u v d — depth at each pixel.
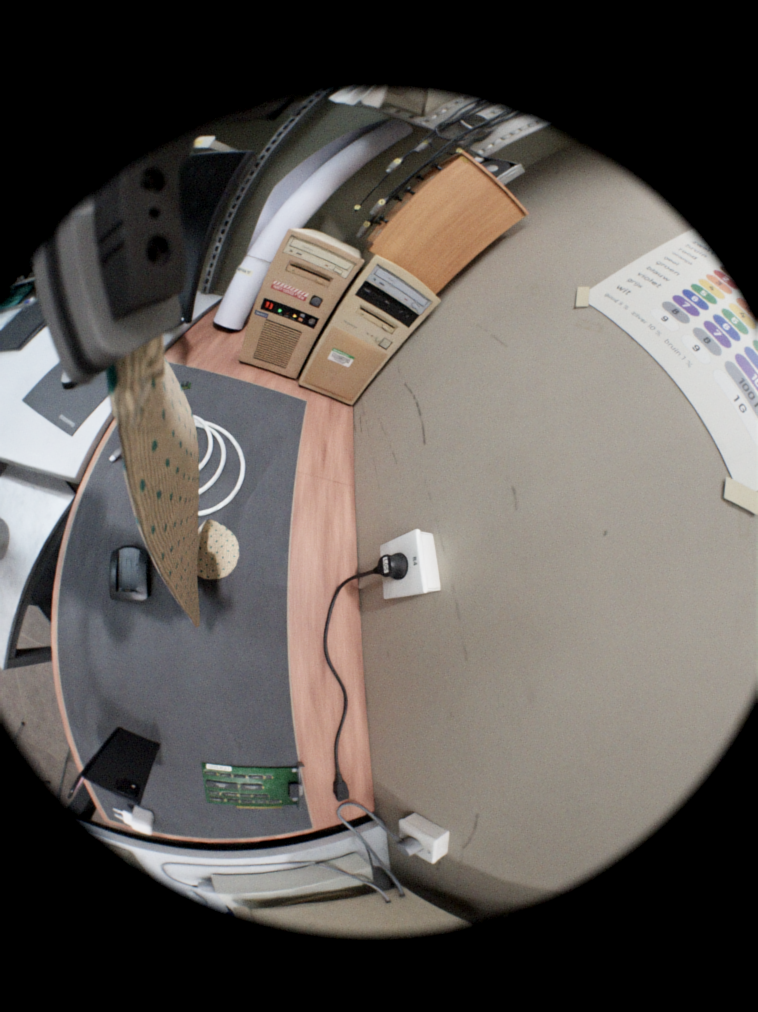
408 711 0.272
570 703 0.117
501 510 0.236
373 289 0.343
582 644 0.131
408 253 0.277
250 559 0.350
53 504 0.172
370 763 0.290
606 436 0.141
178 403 0.075
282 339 0.443
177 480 0.075
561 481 0.181
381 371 0.556
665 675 0.053
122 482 0.248
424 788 0.189
